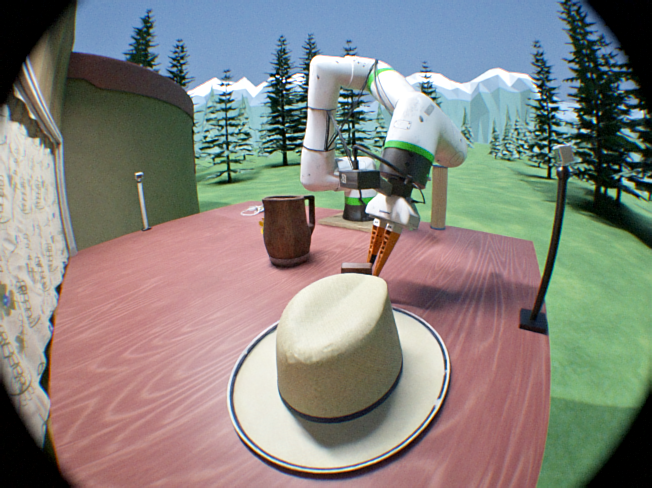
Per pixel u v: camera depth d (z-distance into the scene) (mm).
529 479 111
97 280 588
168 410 237
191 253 805
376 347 245
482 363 304
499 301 449
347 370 228
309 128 832
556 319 1358
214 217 1339
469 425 211
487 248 735
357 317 253
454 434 206
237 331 420
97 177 1438
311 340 240
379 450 203
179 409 243
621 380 570
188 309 480
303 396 235
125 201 1824
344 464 189
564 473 350
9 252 191
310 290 305
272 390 295
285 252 658
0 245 151
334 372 224
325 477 177
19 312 181
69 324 356
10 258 193
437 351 344
